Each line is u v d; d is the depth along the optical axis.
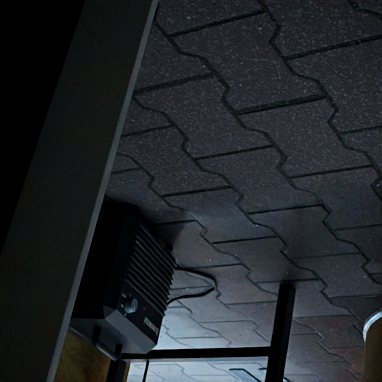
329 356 2.254
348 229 1.627
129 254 1.645
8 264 0.362
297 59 1.215
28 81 0.388
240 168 1.506
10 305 0.359
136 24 0.460
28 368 0.361
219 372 2.558
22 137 0.380
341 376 2.380
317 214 1.596
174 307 2.161
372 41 1.150
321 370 2.368
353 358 2.235
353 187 1.488
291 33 1.168
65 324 0.395
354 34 1.145
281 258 1.790
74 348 2.002
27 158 0.378
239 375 2.525
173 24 1.200
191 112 1.384
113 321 1.606
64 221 0.392
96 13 0.435
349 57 1.188
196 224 1.729
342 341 2.141
